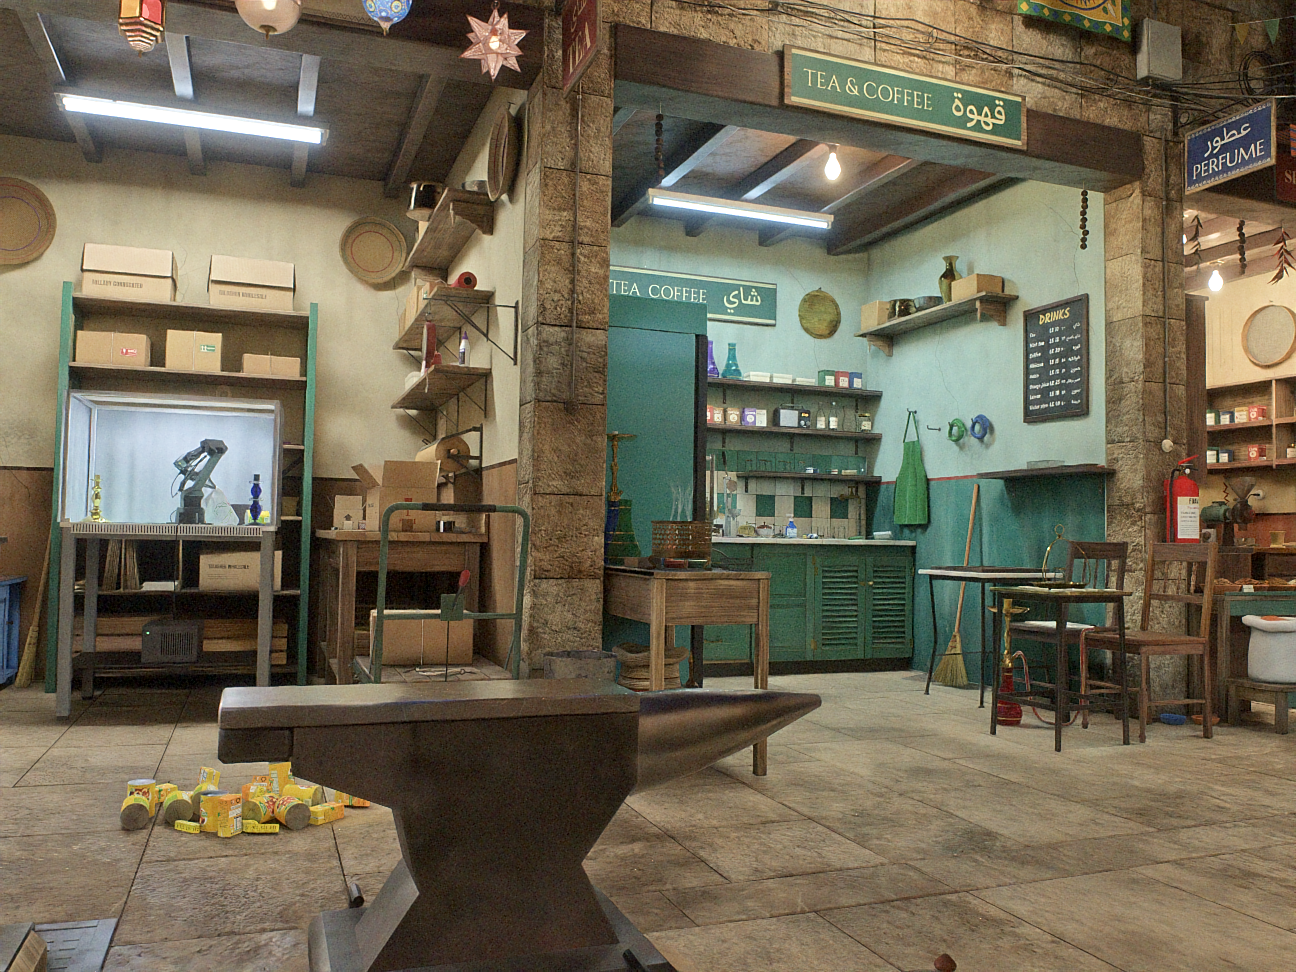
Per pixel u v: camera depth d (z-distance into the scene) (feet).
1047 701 18.106
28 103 16.756
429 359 13.477
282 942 6.920
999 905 7.908
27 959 2.630
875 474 23.786
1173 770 12.693
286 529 19.594
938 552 21.466
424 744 2.455
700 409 15.526
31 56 15.043
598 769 2.605
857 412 24.117
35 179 18.267
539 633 12.878
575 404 13.050
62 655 14.552
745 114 14.526
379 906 2.607
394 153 18.932
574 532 13.079
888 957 6.883
